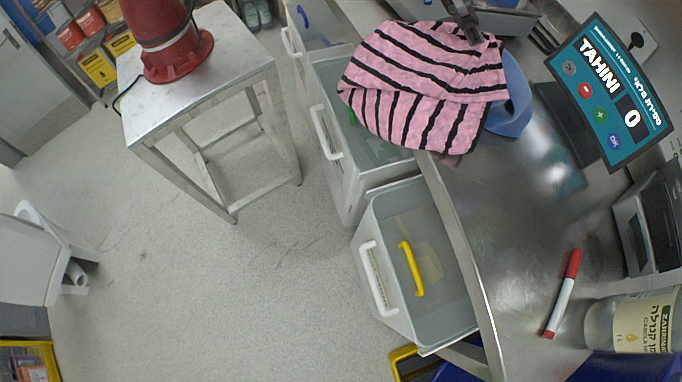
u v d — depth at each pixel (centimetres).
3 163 130.1
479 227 29.5
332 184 103.5
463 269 30.8
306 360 103.0
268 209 124.9
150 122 51.1
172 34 46.3
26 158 144.9
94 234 121.8
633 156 22.9
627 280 24.9
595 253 27.3
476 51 27.8
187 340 105.2
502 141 33.3
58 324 102.4
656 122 17.0
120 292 111.7
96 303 109.0
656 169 27.1
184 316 109.0
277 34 164.7
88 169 136.0
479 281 27.6
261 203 125.9
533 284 26.8
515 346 24.5
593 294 25.3
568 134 32.6
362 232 71.4
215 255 118.3
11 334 63.7
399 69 33.7
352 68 37.7
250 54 56.1
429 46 31.2
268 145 135.6
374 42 36.1
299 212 124.1
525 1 34.6
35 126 125.4
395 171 62.6
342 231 120.9
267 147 135.3
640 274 21.6
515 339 24.8
